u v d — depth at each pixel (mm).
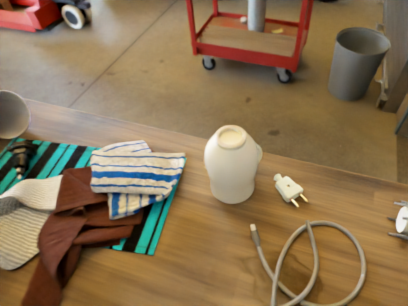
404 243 440
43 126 598
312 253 431
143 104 1880
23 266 421
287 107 1855
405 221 420
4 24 2428
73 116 616
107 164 487
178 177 483
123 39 2376
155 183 483
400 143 1662
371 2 2767
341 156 1605
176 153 514
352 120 1780
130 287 403
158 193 478
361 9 2680
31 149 527
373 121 1773
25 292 399
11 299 394
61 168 527
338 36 1758
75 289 402
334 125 1754
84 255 431
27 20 2403
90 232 434
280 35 1909
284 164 534
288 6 2725
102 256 430
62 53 2253
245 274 413
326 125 1754
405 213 427
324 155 1610
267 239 445
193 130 1734
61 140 573
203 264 422
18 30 2476
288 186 488
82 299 394
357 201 485
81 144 567
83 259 427
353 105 1863
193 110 1842
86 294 397
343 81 1787
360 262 423
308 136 1699
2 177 515
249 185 461
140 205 455
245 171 418
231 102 1888
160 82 2022
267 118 1794
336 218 466
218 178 428
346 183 507
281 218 467
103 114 1824
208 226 459
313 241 434
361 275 406
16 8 2729
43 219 457
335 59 1756
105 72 2097
